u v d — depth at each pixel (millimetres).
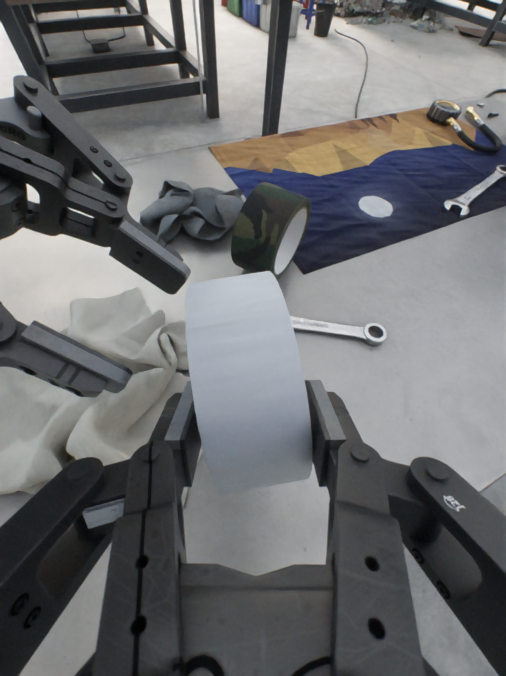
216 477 100
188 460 89
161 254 127
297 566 54
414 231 442
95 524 73
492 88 3176
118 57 2447
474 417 290
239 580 52
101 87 2752
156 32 2975
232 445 94
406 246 424
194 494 245
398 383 307
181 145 2206
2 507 234
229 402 92
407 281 387
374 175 523
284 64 1804
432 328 347
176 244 408
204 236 409
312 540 231
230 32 3919
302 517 239
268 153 550
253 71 3127
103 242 130
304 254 405
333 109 2670
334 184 502
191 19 4222
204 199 448
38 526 60
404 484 73
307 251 409
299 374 93
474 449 273
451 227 453
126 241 123
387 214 463
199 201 447
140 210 445
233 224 412
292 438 96
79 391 98
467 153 585
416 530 72
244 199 470
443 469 70
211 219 436
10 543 56
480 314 362
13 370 284
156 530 54
